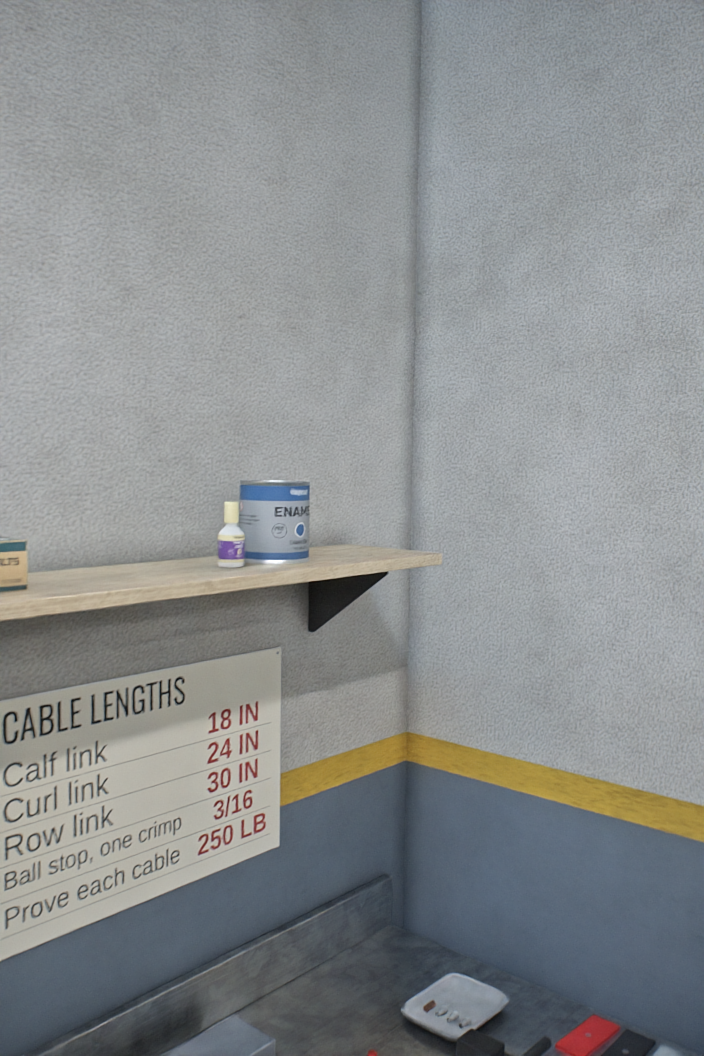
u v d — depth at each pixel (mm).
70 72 1324
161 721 1510
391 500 1912
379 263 1838
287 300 1662
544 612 1774
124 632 1451
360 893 1883
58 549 1357
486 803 1878
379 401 1864
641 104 1606
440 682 1937
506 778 1845
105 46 1362
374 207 1817
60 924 1395
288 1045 1558
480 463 1849
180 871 1559
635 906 1684
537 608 1783
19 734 1326
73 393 1359
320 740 1799
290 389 1681
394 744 1969
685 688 1606
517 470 1796
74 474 1369
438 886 1965
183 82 1468
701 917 1607
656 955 1663
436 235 1889
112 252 1393
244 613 1633
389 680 1944
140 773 1486
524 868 1829
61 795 1382
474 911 1910
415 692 1980
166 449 1488
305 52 1656
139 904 1505
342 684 1836
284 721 1723
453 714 1920
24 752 1334
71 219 1339
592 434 1693
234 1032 1540
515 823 1837
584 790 1738
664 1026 1660
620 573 1672
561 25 1693
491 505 1837
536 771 1801
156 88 1431
